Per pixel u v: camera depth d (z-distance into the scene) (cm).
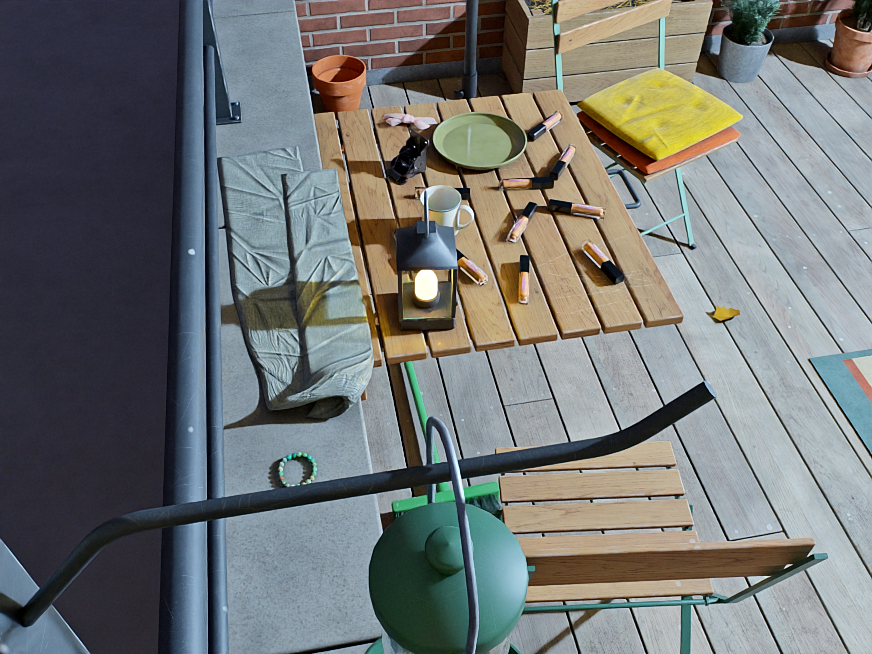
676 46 315.9
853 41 332.8
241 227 161.3
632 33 308.3
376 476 31.8
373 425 225.2
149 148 311.7
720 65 342.1
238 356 139.2
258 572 113.0
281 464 123.8
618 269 156.5
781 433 223.2
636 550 113.0
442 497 202.8
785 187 294.8
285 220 162.4
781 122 322.2
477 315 151.1
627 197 291.2
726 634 186.2
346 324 143.4
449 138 187.4
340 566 113.6
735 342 245.7
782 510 207.4
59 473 215.3
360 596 110.7
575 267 161.5
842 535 202.7
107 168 303.4
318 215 163.3
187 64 133.4
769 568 123.1
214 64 176.5
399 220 169.1
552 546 150.1
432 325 147.4
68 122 323.4
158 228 280.7
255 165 174.6
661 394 232.2
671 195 291.9
